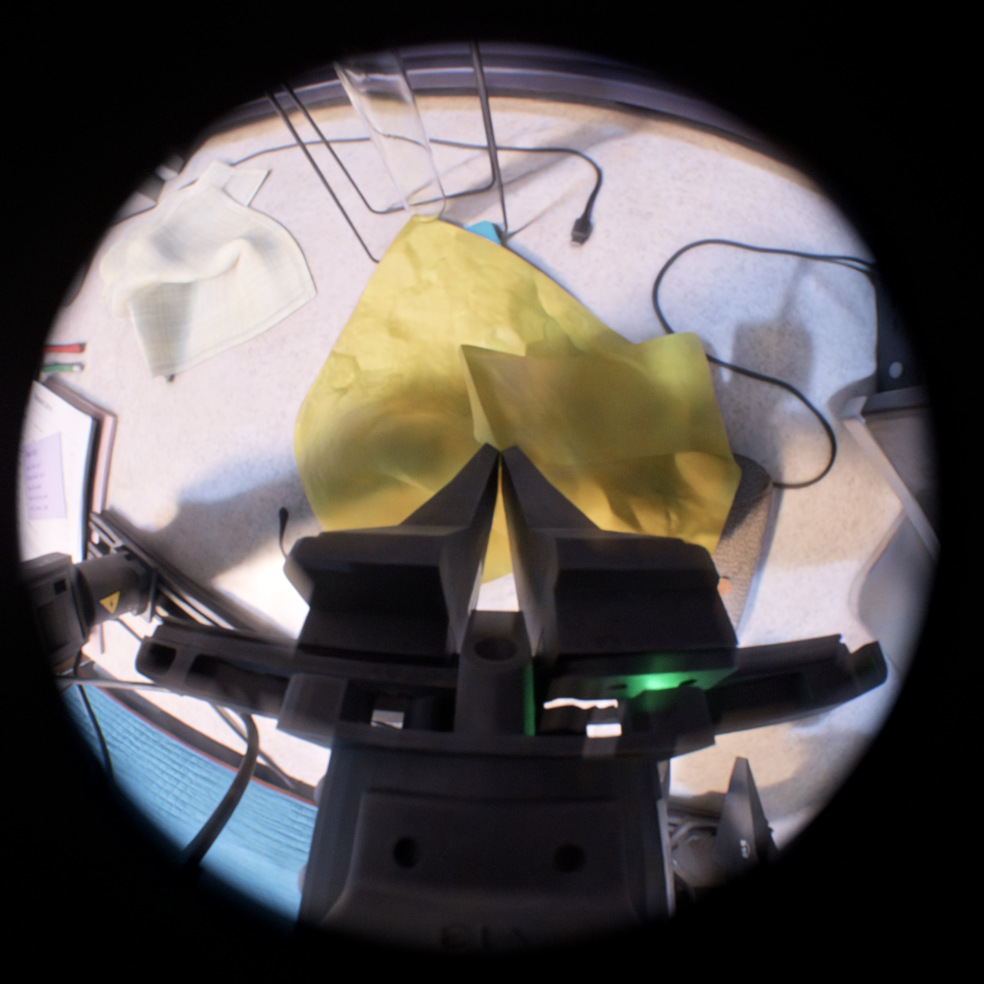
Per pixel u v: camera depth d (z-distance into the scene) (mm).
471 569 85
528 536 76
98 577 216
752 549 199
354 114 224
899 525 197
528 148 211
